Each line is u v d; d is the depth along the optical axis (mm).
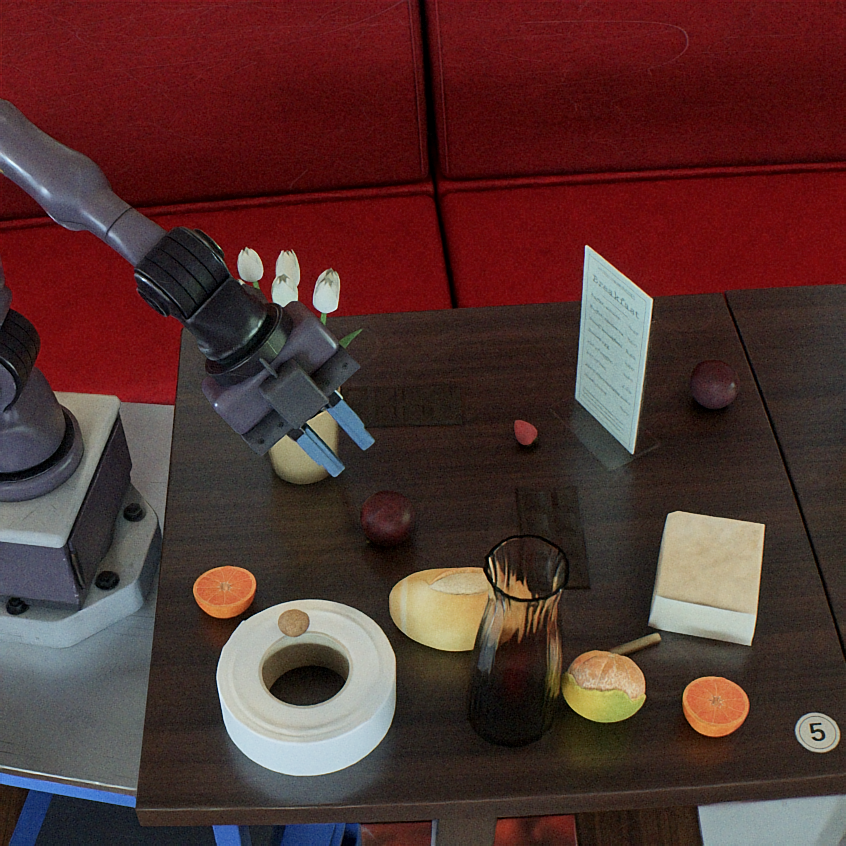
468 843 1663
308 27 2087
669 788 1008
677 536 1136
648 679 1087
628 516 1220
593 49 2009
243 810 1101
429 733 1108
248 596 1228
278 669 1177
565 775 1044
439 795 1062
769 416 1267
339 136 2197
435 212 2192
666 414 1300
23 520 1311
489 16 2015
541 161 2153
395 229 2162
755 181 2049
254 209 2288
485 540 1244
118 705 1337
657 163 2110
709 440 1261
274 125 2206
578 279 1978
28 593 1374
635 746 1044
